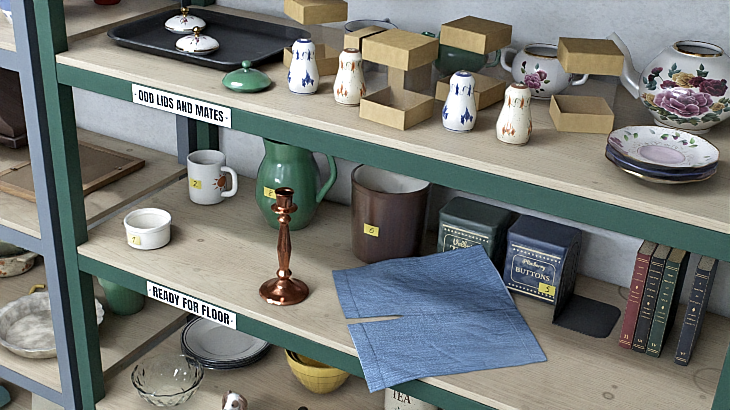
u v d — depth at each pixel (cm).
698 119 130.6
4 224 180.9
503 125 126.3
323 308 156.8
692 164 116.6
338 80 137.4
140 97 148.2
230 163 205.4
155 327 215.0
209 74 149.0
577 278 169.7
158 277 163.7
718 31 143.2
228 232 179.8
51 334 209.6
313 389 193.5
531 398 137.2
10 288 227.3
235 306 156.6
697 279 139.4
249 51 160.1
